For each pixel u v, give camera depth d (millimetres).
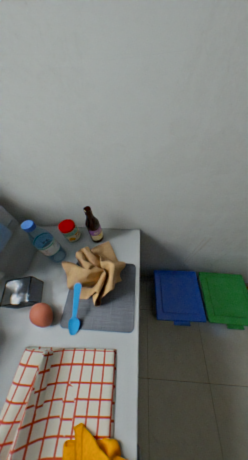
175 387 964
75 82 262
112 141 344
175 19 203
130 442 322
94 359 397
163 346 1086
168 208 527
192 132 318
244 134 316
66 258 572
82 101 284
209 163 376
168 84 258
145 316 1196
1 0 198
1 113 309
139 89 265
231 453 817
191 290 939
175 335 1123
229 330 1139
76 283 448
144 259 950
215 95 266
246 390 955
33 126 327
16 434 294
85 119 310
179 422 881
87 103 287
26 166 414
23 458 290
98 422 334
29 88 273
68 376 378
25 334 434
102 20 207
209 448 827
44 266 554
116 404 354
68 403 351
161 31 212
